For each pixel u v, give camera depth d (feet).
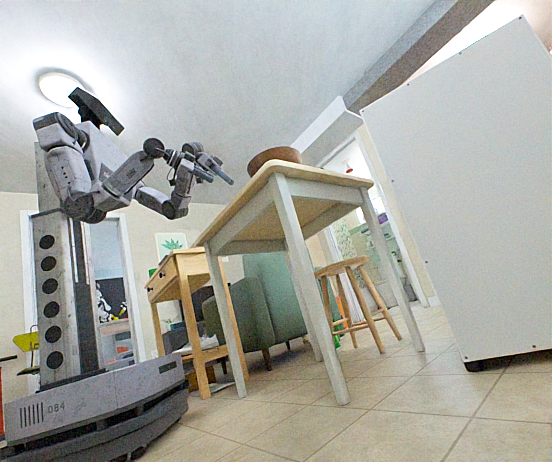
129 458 2.584
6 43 5.345
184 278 4.958
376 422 1.906
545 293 2.077
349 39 7.373
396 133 2.699
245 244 4.758
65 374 3.027
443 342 3.593
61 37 5.549
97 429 2.522
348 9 6.613
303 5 6.246
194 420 3.371
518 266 2.166
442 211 2.451
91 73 6.373
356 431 1.861
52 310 3.199
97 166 3.480
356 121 9.790
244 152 10.764
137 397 2.673
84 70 6.269
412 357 3.311
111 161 3.827
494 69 2.352
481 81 2.390
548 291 2.069
